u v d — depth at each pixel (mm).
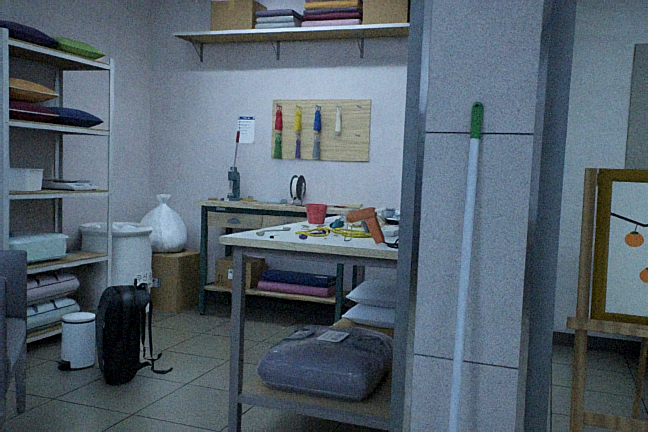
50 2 4216
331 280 4495
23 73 4040
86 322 3388
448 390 1734
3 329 2128
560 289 4259
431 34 1693
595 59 4105
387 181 4627
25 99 3595
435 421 1752
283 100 4861
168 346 3871
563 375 3624
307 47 4781
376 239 2302
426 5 1691
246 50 4958
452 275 1711
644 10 3994
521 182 1636
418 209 1731
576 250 4210
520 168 1634
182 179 5229
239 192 4916
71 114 3899
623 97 4062
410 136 1815
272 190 4952
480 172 1670
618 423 2137
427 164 1717
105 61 4749
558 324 4277
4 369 2141
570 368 3763
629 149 4057
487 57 1647
